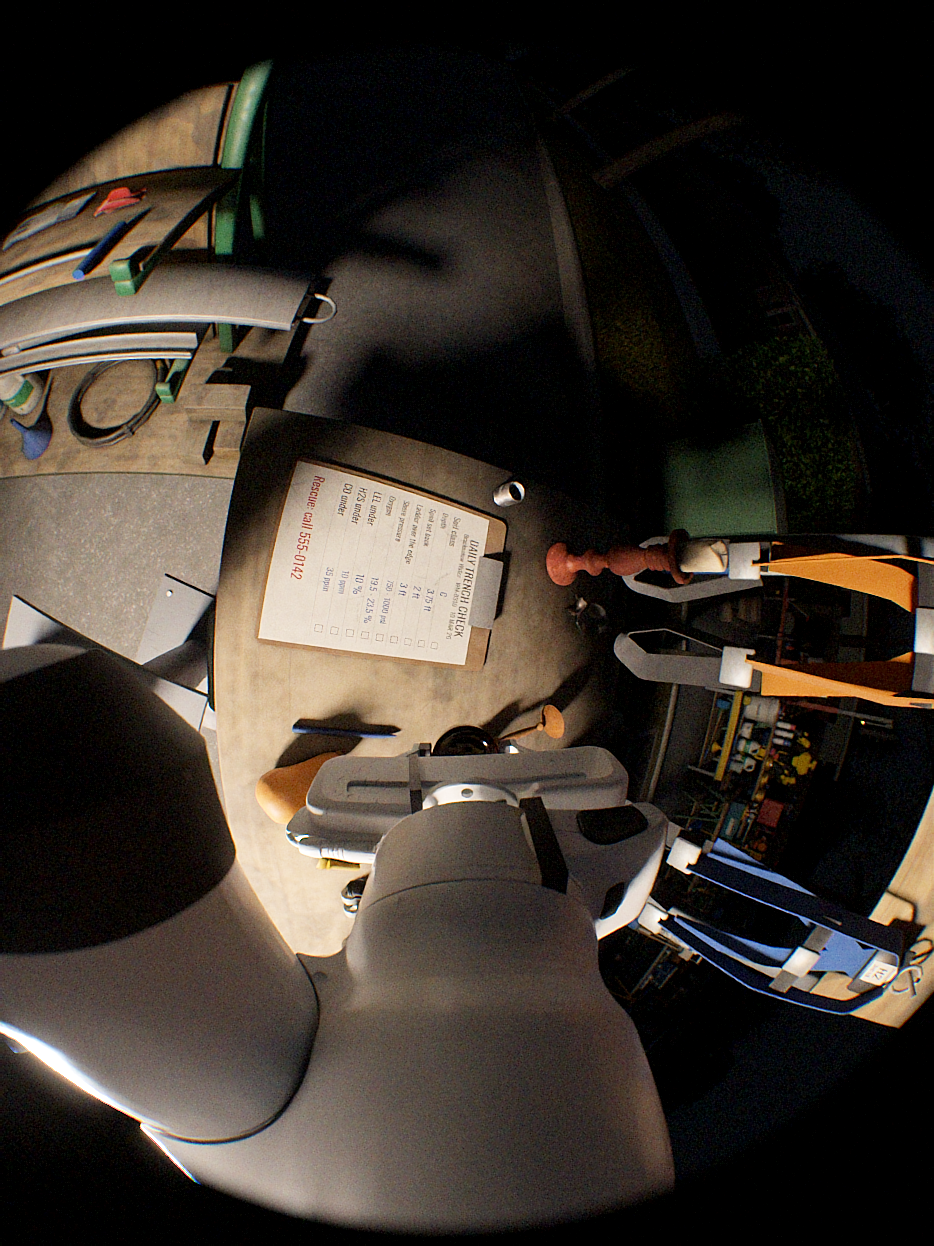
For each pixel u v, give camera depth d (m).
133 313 0.281
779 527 1.105
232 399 0.713
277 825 0.375
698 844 0.384
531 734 0.570
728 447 1.226
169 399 0.510
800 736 2.601
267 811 0.316
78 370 0.469
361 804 0.165
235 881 0.053
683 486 1.502
